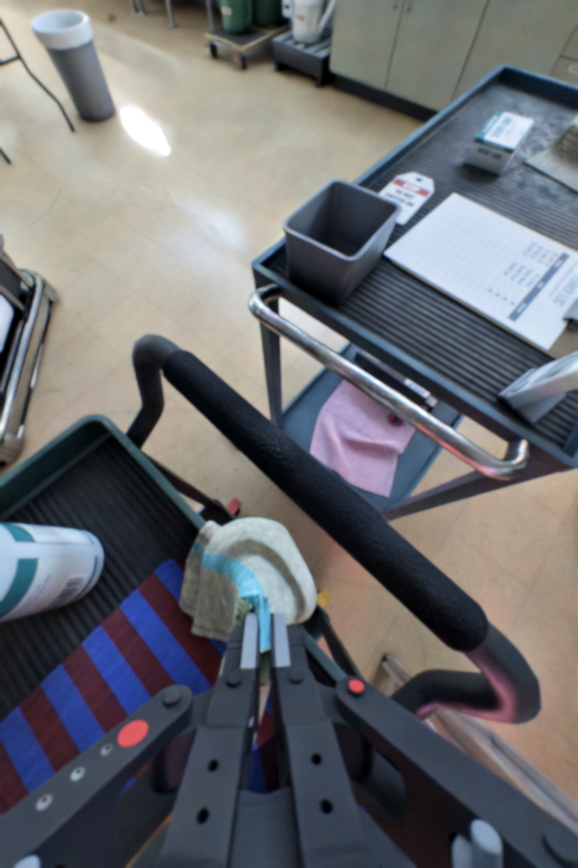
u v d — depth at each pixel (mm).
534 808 63
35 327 1464
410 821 72
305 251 395
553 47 1567
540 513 1119
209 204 1824
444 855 66
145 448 1222
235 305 1514
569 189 551
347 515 186
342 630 979
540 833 59
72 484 355
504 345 417
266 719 270
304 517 1116
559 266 470
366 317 437
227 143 2079
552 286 453
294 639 125
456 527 1101
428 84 1965
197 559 303
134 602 306
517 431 344
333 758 68
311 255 394
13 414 1283
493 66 1739
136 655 289
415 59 1923
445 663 944
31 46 2690
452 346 416
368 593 1020
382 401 342
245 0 2329
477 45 1723
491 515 1117
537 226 512
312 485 194
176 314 1493
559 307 438
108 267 1620
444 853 66
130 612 302
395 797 81
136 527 336
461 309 442
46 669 287
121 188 1888
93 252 1665
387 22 1888
